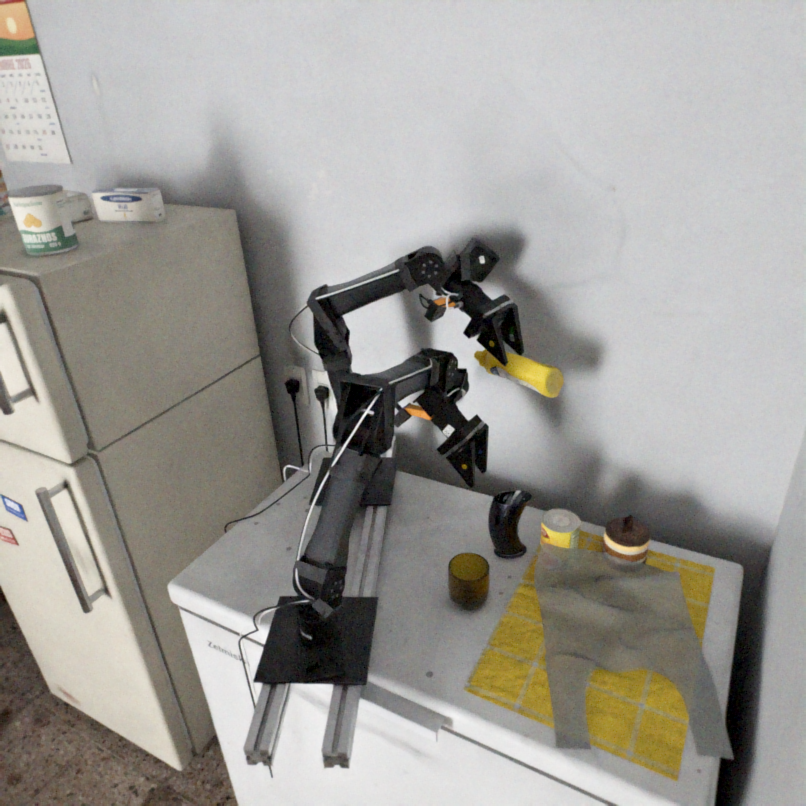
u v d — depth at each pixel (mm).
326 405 1808
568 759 968
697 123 1092
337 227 1534
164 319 1463
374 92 1341
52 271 1211
